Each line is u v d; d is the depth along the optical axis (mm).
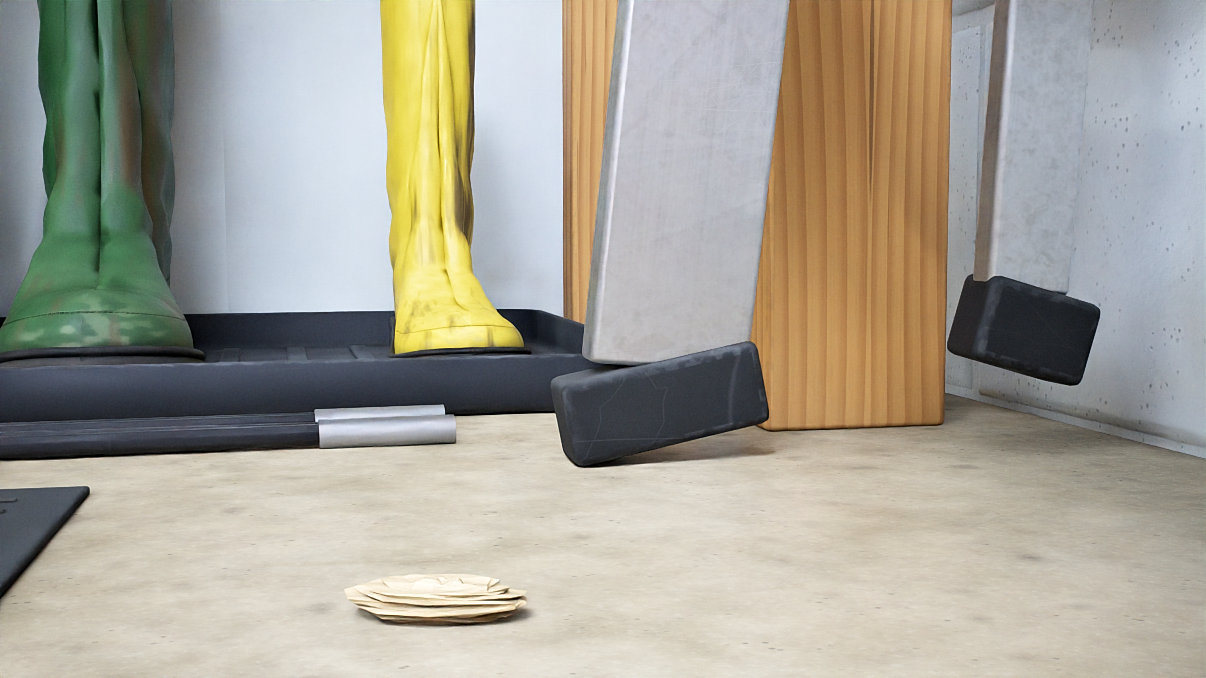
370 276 1091
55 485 527
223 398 681
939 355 669
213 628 341
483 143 1102
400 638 333
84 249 812
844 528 450
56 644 329
